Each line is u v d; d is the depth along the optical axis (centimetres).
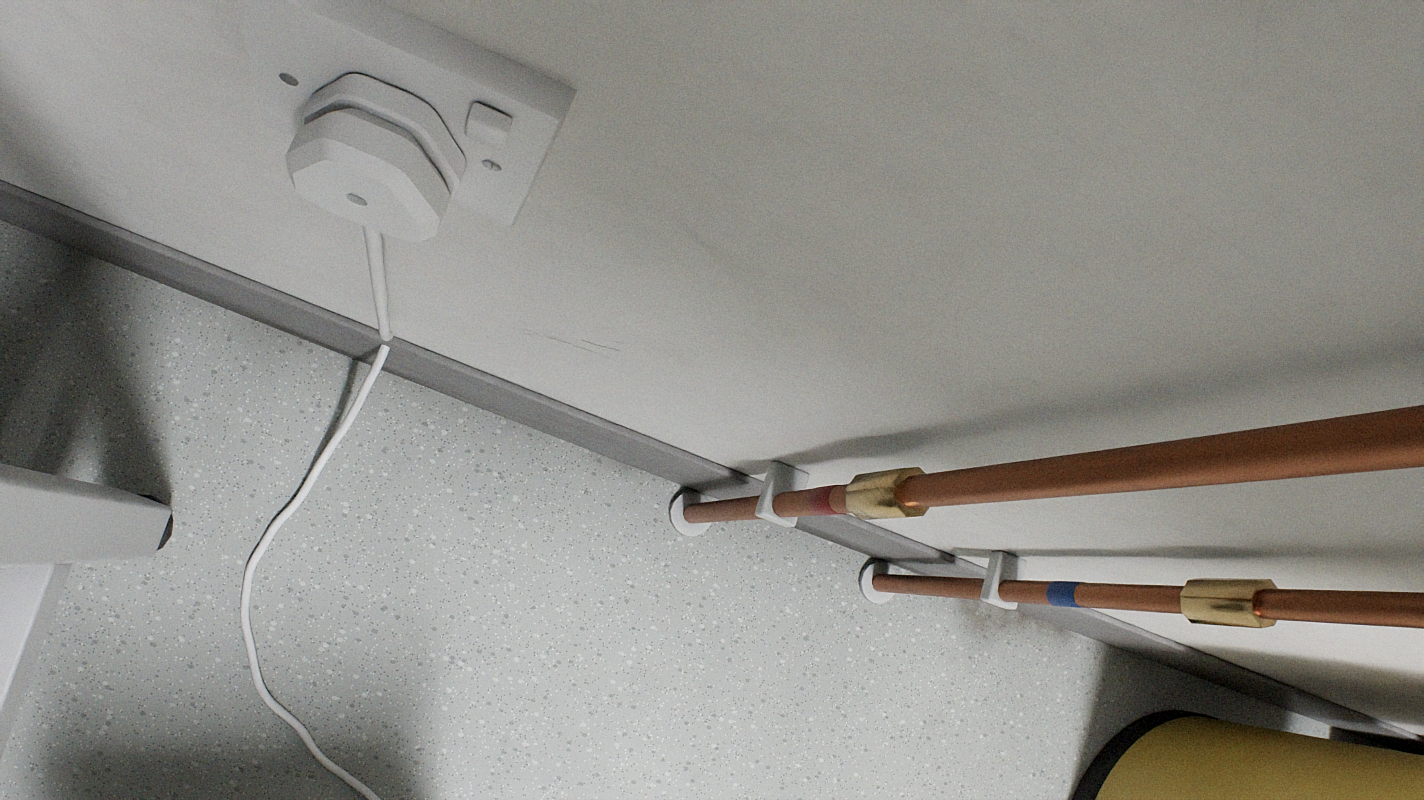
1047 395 32.6
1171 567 50.9
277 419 62.2
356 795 61.2
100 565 57.2
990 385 33.5
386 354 56.9
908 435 42.7
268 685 60.1
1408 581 39.2
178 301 60.6
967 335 30.0
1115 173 19.3
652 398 51.0
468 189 28.8
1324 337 22.4
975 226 23.4
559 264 35.5
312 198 26.3
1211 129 16.8
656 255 31.8
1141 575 55.2
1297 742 70.1
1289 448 23.2
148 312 59.9
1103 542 50.3
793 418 46.1
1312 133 15.9
